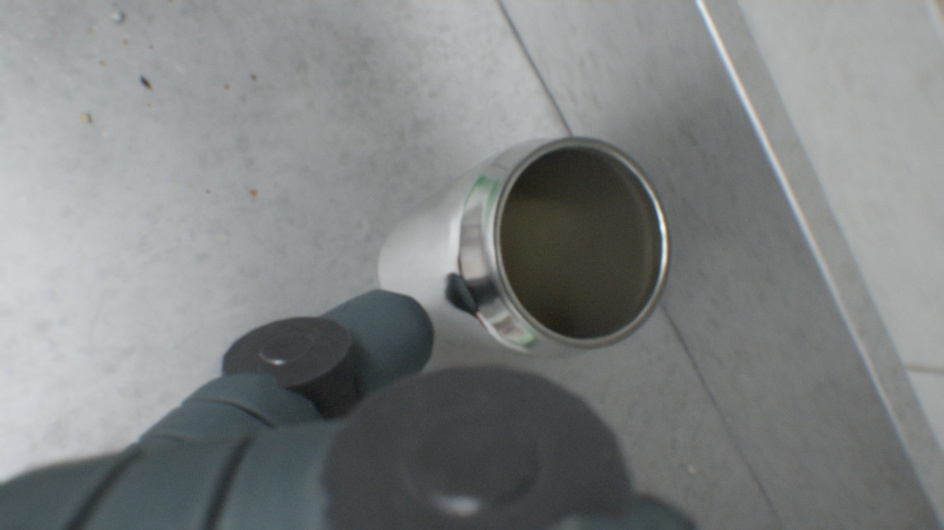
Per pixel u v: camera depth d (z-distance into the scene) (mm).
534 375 54
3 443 180
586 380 272
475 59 257
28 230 185
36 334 185
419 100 244
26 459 182
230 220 211
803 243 199
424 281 161
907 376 214
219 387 108
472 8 257
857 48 169
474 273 129
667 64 204
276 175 218
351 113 232
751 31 193
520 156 133
